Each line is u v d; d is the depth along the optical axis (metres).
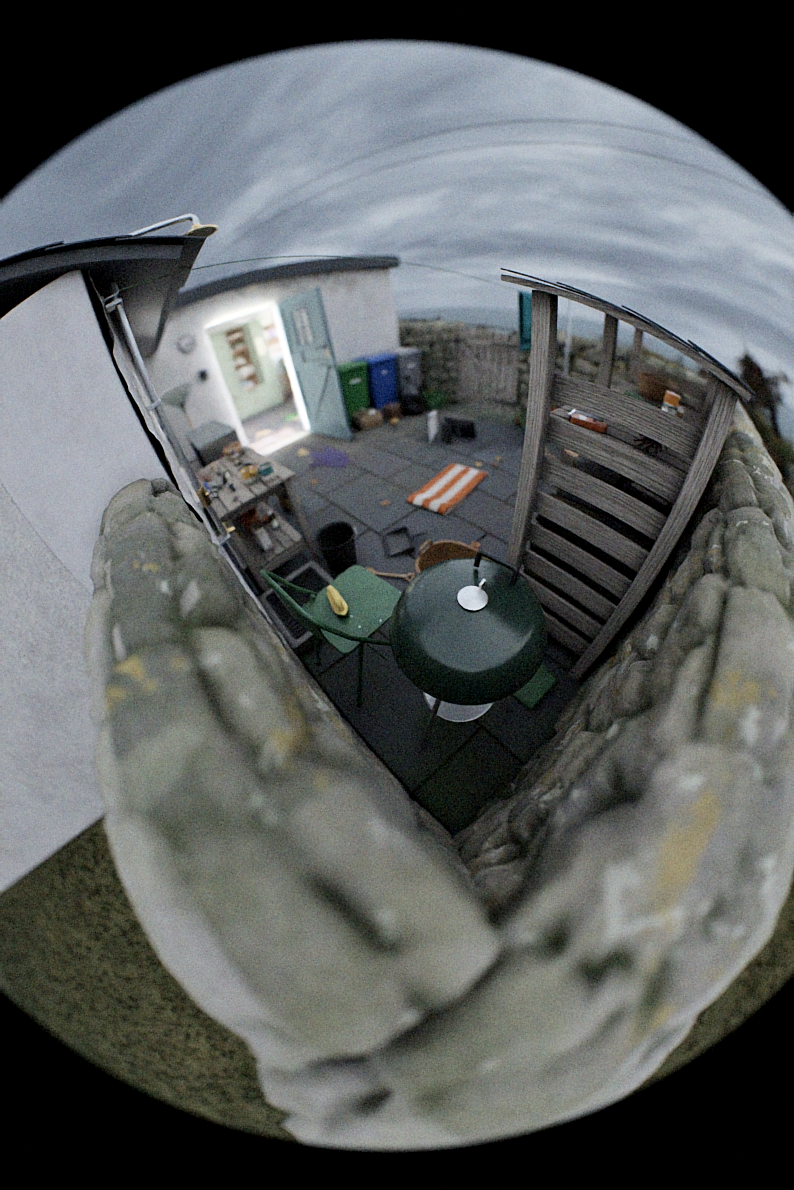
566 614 1.322
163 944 0.104
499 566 0.899
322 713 0.566
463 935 0.139
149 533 0.473
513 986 0.098
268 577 1.068
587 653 1.252
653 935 0.081
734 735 0.175
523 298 1.432
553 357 0.673
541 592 1.386
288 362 3.339
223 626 0.418
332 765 0.390
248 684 0.317
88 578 0.713
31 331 0.210
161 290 0.522
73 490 0.560
